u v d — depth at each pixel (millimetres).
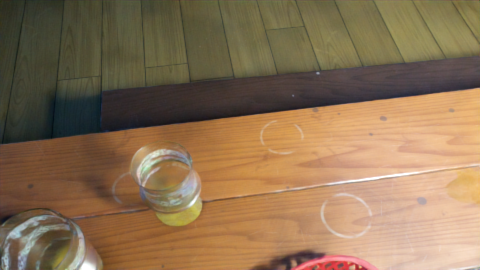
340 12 1899
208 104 1075
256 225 593
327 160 650
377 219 597
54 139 674
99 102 1631
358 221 596
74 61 1748
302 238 583
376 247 575
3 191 624
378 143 666
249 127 684
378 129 680
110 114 1060
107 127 1038
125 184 629
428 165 644
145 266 563
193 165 646
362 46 1784
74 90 1664
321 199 614
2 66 1735
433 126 683
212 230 590
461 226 591
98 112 1605
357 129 680
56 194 621
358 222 595
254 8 1917
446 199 613
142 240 583
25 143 670
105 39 1816
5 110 1613
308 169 641
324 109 702
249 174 637
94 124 1575
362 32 1829
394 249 574
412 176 634
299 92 1094
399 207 607
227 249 575
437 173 636
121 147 665
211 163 648
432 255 569
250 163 648
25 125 1574
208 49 1780
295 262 565
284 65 1728
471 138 670
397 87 1101
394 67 1139
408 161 648
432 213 601
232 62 1739
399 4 1926
